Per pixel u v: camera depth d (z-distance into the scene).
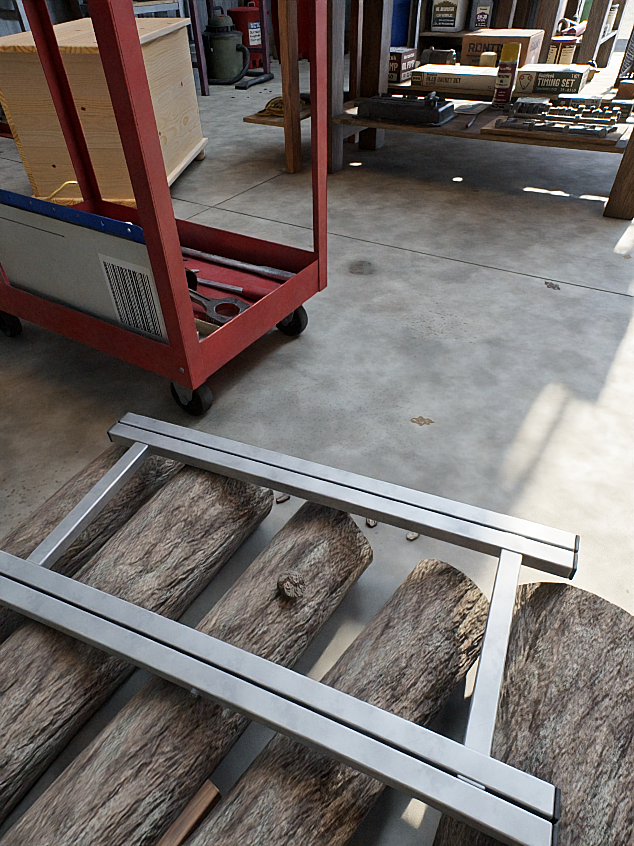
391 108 1.982
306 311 1.358
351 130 2.267
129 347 0.962
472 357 1.185
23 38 1.652
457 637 0.605
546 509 0.857
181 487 0.719
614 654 0.529
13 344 1.268
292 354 1.211
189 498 0.707
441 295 1.404
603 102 2.065
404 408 1.057
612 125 1.783
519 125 1.795
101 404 1.089
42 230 0.926
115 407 1.080
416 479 0.912
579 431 0.994
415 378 1.131
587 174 2.098
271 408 1.067
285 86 2.031
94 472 0.780
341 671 0.579
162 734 0.519
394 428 1.012
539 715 0.494
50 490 0.914
